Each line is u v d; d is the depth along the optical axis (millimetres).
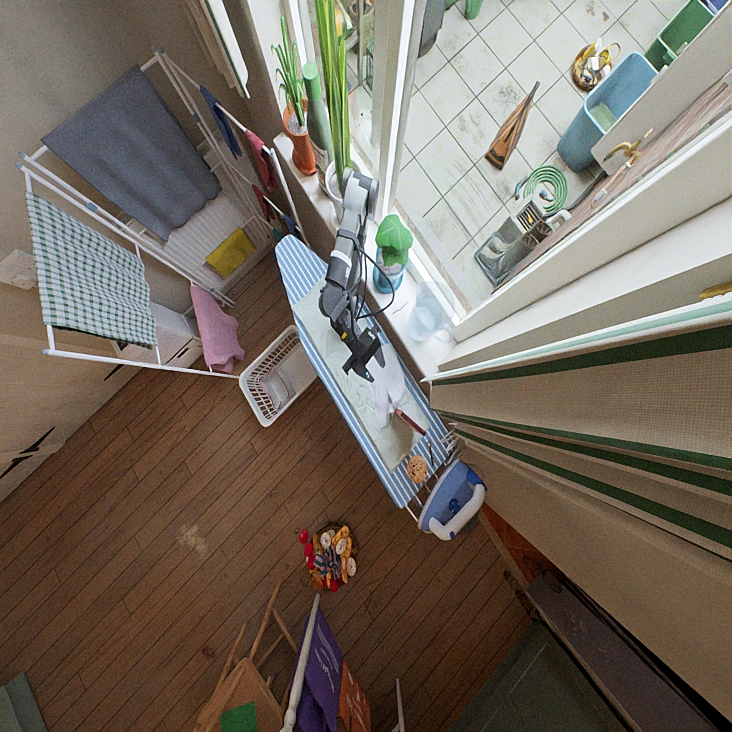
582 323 230
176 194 929
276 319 1650
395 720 1375
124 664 1404
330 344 753
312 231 1245
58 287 619
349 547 1449
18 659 1405
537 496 544
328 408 1580
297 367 1606
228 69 552
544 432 180
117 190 799
